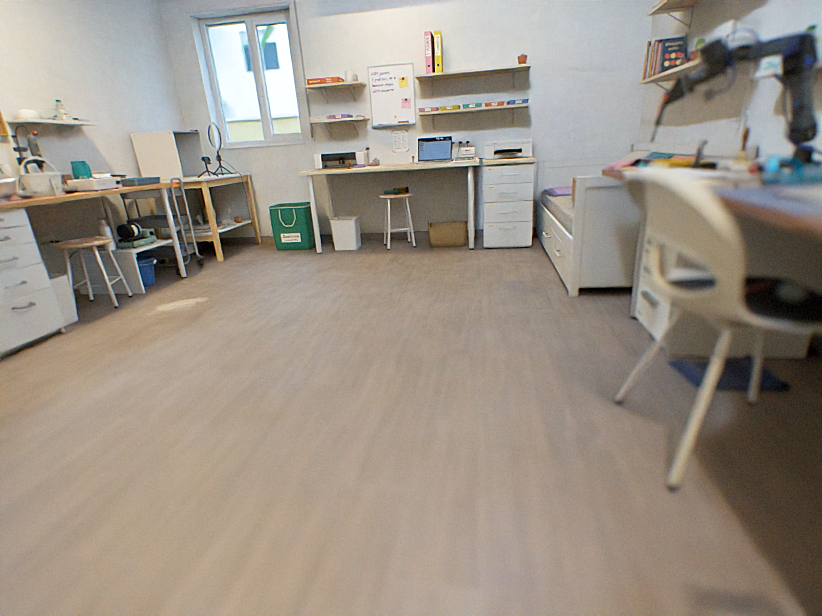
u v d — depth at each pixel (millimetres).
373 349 2222
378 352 2186
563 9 3930
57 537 1234
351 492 1308
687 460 1353
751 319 1063
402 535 1154
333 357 2165
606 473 1319
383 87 4347
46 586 1095
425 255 4039
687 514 1167
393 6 4119
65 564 1149
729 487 1246
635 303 2336
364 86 4380
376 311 2736
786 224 967
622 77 4029
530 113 4234
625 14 3877
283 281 3513
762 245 1773
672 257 1879
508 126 4300
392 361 2084
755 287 1311
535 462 1380
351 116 4426
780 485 1245
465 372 1941
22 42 3157
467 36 4106
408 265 3740
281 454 1494
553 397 1714
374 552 1112
